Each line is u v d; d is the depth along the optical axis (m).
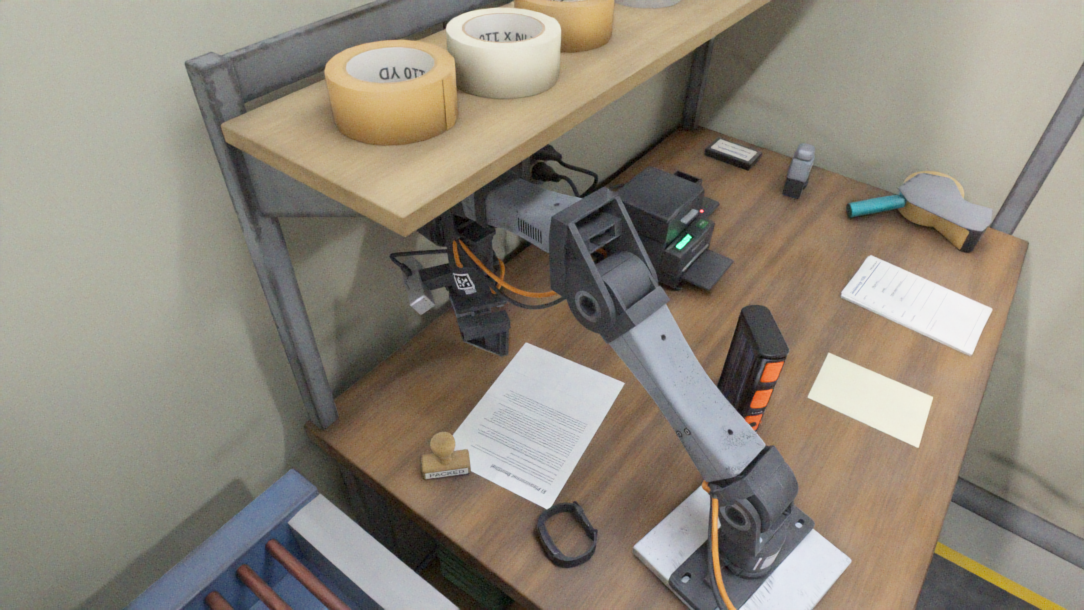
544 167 1.082
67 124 0.547
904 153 1.369
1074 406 1.430
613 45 0.728
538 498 0.828
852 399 0.954
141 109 0.592
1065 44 1.102
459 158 0.543
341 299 0.923
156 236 0.658
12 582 0.685
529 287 1.122
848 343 1.039
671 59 0.734
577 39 0.702
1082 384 1.394
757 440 0.685
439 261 1.075
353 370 1.014
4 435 0.614
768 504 0.654
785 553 0.752
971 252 1.222
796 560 0.756
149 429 0.750
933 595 1.573
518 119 0.595
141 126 0.599
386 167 0.531
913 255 1.211
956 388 0.974
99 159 0.581
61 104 0.537
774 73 1.446
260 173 0.613
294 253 0.817
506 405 0.935
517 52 0.596
